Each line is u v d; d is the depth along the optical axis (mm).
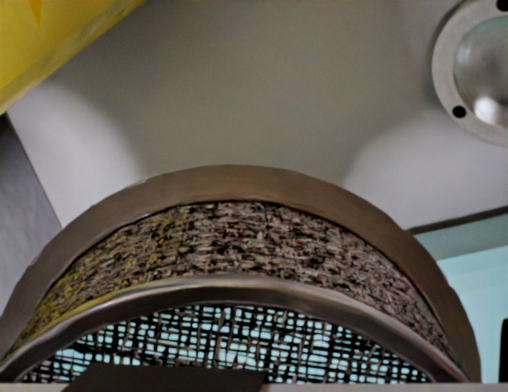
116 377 92
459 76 368
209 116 423
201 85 418
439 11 371
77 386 89
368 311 131
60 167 461
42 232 508
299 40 395
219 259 145
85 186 460
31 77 321
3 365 134
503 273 362
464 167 393
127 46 423
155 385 89
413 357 131
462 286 369
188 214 174
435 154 395
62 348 133
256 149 422
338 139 407
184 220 169
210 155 431
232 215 173
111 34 423
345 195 188
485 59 365
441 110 387
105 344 136
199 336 135
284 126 413
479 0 353
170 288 131
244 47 404
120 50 424
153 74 424
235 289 131
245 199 185
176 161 438
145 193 190
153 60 421
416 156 398
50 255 192
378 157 404
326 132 408
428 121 390
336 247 167
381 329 131
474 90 370
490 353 375
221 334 135
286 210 183
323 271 147
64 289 163
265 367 135
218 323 135
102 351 136
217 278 132
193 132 429
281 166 421
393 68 386
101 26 354
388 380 135
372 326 131
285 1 390
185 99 424
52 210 482
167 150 437
